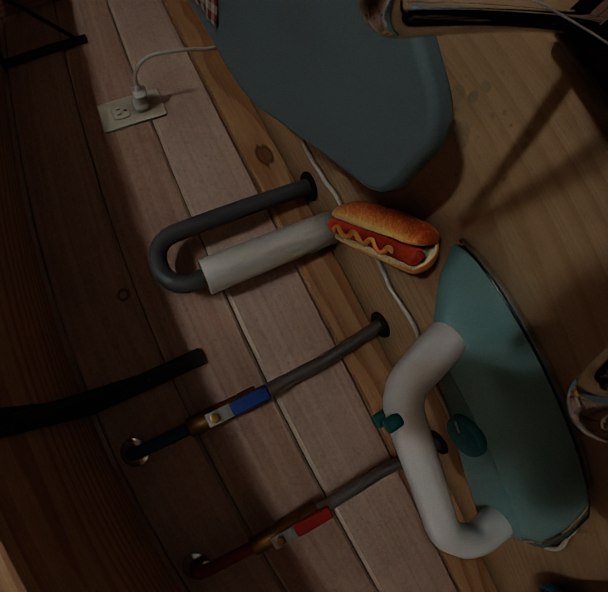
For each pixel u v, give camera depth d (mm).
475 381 250
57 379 361
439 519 237
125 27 584
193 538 404
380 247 332
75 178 487
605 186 166
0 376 248
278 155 561
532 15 87
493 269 274
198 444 440
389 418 237
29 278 389
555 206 202
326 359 467
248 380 478
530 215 222
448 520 237
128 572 287
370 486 478
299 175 534
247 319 499
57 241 458
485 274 273
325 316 512
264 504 439
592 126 158
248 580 404
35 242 451
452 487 481
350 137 242
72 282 450
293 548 430
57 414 314
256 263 449
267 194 486
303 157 497
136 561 316
